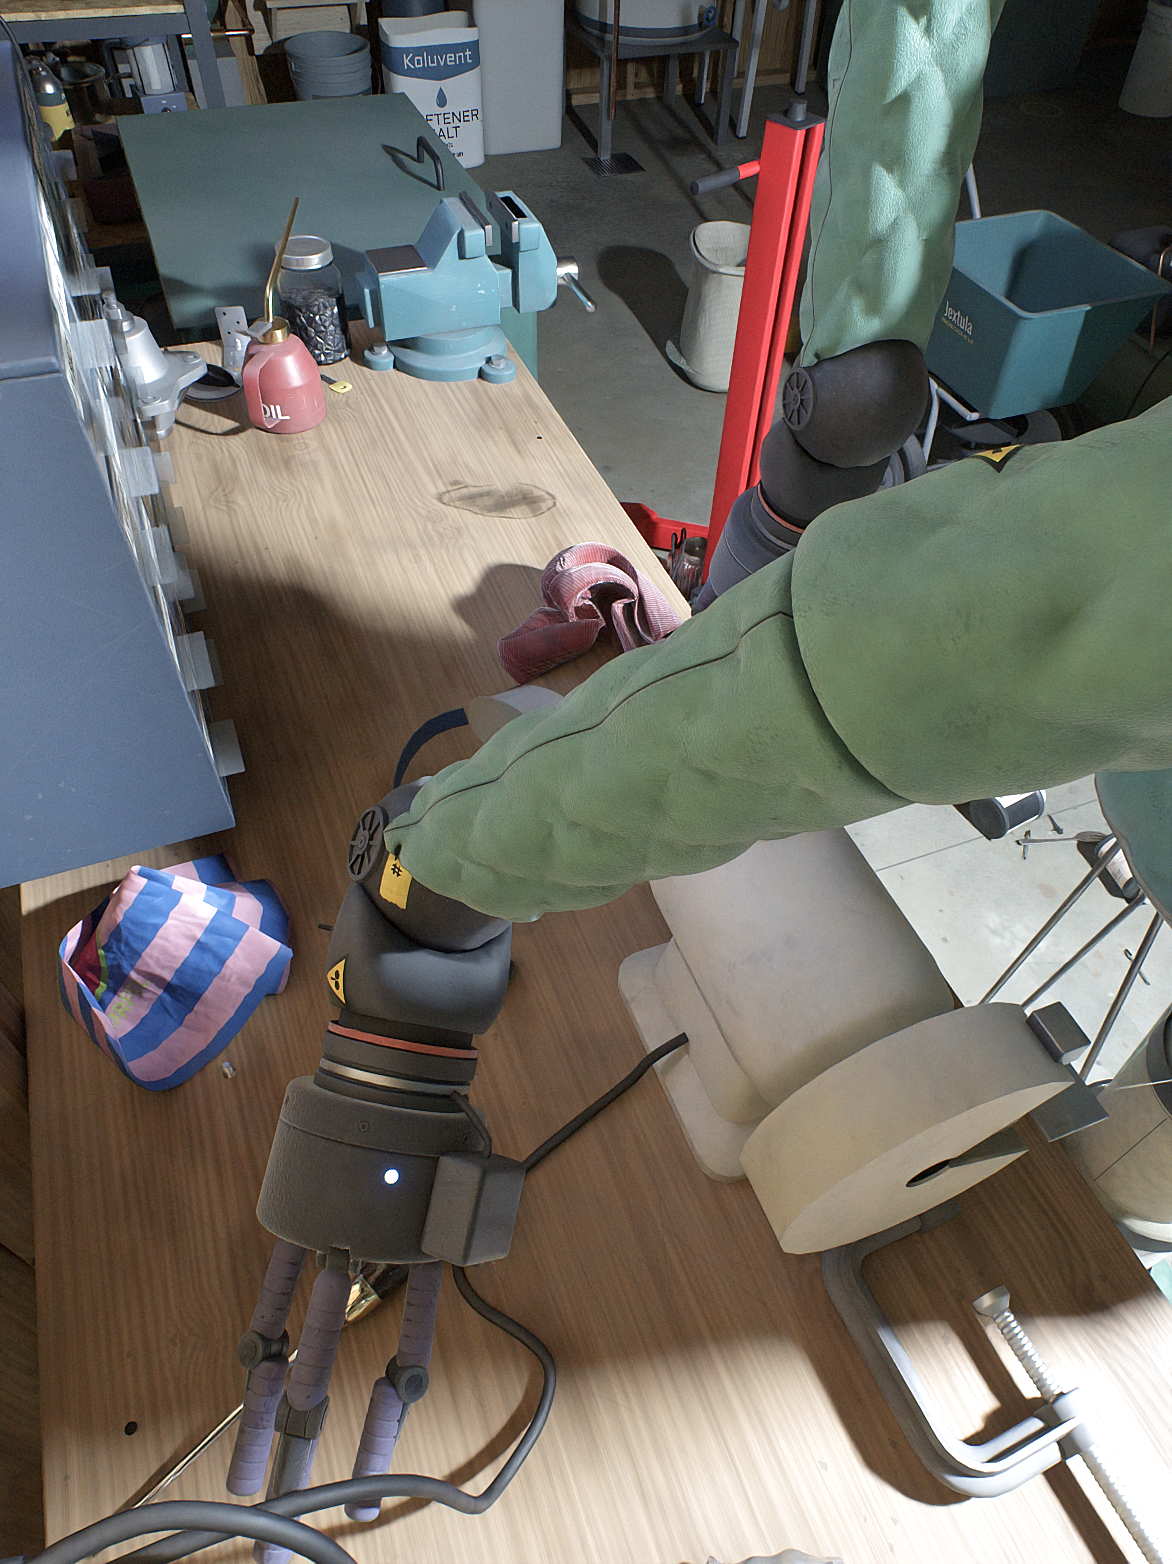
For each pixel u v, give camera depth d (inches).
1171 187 160.81
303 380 45.53
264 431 47.03
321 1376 14.59
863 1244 24.15
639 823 12.12
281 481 44.56
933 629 8.85
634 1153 26.15
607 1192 25.51
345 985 16.04
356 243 60.15
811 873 22.37
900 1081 18.53
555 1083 27.29
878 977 20.84
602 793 12.09
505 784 13.84
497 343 51.32
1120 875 73.06
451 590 40.22
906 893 73.88
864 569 9.28
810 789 10.58
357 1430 22.17
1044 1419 22.02
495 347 51.09
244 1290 23.86
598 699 12.48
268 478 44.67
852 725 9.39
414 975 16.27
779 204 63.72
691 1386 22.88
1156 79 177.08
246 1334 16.56
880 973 20.90
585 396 116.69
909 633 8.97
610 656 38.06
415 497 44.12
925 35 18.27
